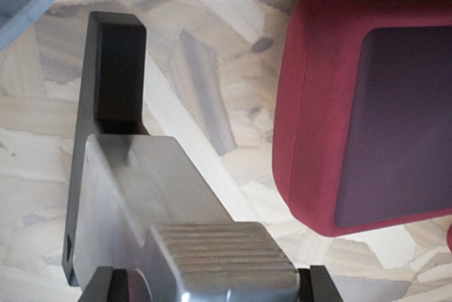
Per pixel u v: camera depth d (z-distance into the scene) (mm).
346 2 172
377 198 186
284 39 203
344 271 239
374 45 170
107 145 153
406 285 249
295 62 182
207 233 119
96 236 149
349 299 244
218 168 212
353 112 174
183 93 200
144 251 121
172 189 140
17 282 206
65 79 189
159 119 201
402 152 185
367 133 178
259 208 221
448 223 245
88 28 174
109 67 168
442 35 178
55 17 183
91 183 153
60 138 195
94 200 150
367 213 187
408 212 193
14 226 200
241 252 115
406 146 185
